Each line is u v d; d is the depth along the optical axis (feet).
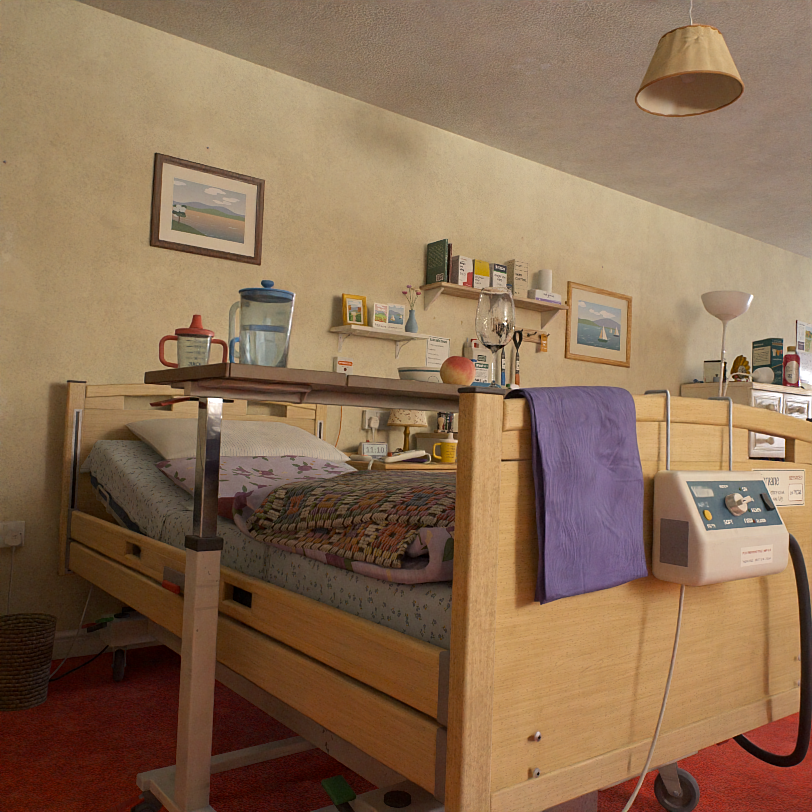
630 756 4.007
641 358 15.849
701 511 3.952
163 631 7.851
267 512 5.266
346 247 11.493
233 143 10.404
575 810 4.974
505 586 3.495
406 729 3.711
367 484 5.025
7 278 8.722
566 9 8.975
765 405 15.682
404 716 3.732
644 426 4.126
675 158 13.534
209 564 4.954
